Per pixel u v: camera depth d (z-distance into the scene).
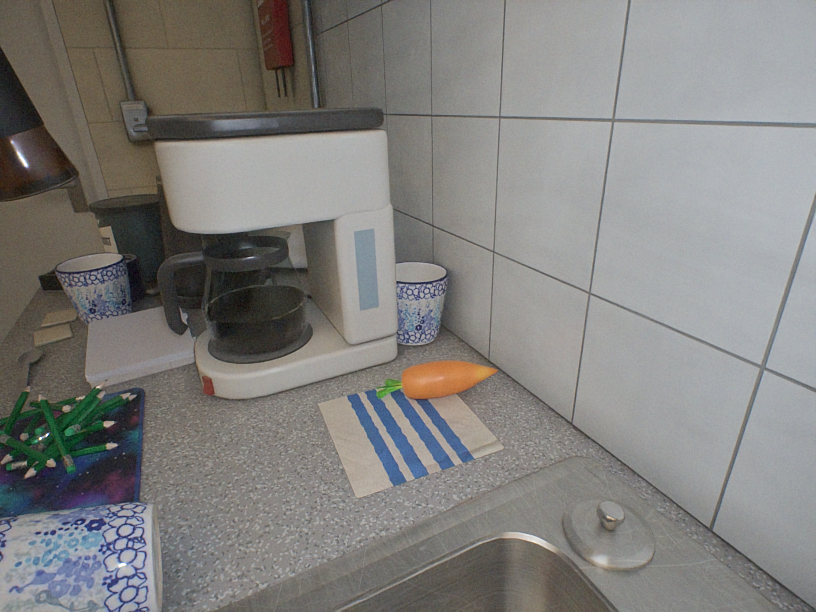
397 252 0.820
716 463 0.353
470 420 0.506
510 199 0.509
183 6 1.403
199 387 0.585
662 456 0.396
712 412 0.347
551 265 0.472
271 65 1.225
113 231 0.893
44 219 1.499
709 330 0.336
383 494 0.416
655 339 0.379
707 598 0.320
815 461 0.292
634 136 0.359
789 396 0.298
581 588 0.341
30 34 1.334
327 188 0.503
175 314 0.559
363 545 0.369
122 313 0.774
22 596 0.258
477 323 0.625
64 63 1.330
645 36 0.335
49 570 0.268
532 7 0.425
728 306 0.321
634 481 0.421
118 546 0.288
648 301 0.378
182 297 0.805
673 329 0.362
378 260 0.561
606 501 0.366
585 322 0.445
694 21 0.303
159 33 1.400
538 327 0.511
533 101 0.448
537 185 0.466
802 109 0.262
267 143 0.462
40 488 0.433
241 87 1.544
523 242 0.504
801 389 0.291
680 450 0.379
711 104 0.304
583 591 0.339
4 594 0.255
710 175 0.314
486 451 0.461
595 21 0.369
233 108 1.555
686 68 0.314
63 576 0.269
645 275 0.375
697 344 0.347
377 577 0.342
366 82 0.791
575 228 0.433
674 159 0.334
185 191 0.464
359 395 0.556
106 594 0.276
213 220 0.471
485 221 0.560
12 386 0.602
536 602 0.384
